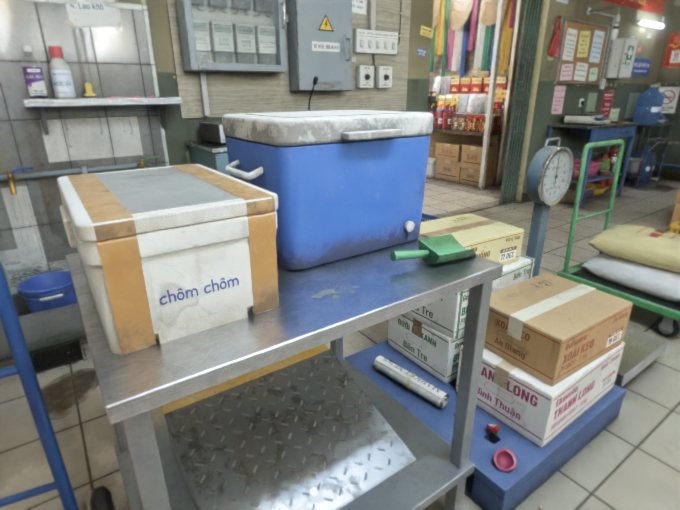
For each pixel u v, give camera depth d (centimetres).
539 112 425.7
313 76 258.4
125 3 204.5
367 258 93.6
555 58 415.8
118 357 58.8
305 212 83.0
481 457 121.8
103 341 62.6
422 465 109.6
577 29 420.4
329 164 82.7
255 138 82.8
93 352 59.9
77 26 196.7
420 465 109.6
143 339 60.2
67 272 215.4
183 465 100.2
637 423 150.1
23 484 127.9
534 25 392.0
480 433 130.4
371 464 108.0
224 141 217.9
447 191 507.7
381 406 130.5
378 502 99.7
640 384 170.2
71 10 193.6
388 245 99.3
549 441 127.1
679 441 142.0
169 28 219.2
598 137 412.0
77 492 125.3
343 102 289.8
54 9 190.3
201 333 64.6
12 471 132.3
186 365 57.0
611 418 148.2
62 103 186.5
